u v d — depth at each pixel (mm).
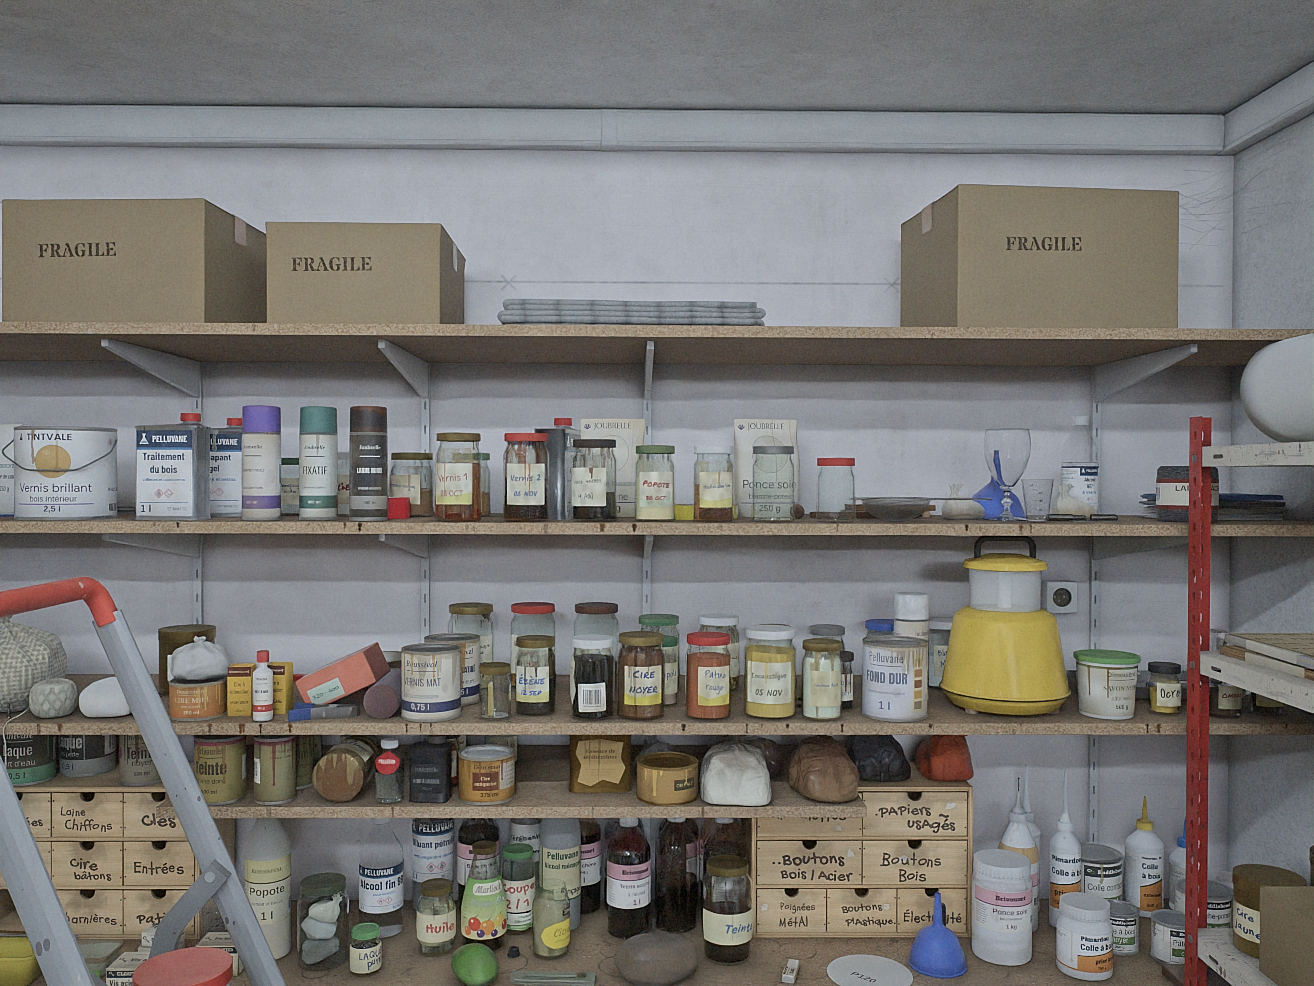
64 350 2007
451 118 2172
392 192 2215
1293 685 1503
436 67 1965
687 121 2179
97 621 1416
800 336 1780
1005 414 2239
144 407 2213
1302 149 2009
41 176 2204
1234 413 2233
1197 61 1923
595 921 2114
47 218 1827
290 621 2222
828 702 1798
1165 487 1906
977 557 1905
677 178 2223
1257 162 2154
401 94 2105
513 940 2026
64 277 1825
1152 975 1894
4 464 2065
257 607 2220
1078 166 2235
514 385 2223
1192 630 1770
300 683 1849
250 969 1440
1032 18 1745
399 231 1821
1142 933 2067
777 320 2230
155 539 1999
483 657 2043
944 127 2187
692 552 2232
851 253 2230
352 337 1800
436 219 2217
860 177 2229
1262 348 1724
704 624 2054
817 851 2043
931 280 1942
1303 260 2005
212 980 1194
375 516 1817
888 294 2232
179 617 2218
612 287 2224
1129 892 2162
